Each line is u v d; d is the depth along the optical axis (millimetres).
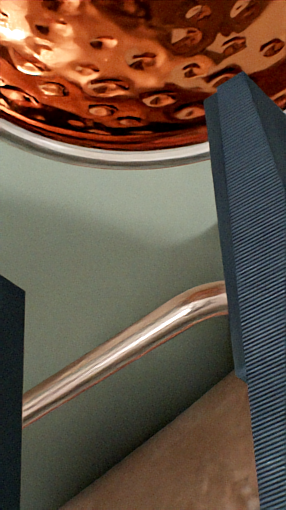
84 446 338
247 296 91
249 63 184
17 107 168
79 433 334
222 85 108
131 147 161
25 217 283
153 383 331
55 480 343
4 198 278
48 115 170
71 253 294
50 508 349
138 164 161
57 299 302
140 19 208
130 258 302
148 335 237
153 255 303
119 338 240
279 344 86
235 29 195
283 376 84
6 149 270
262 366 86
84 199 286
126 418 336
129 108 181
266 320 88
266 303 89
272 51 183
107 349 240
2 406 119
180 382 335
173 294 314
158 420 341
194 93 183
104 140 161
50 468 339
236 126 103
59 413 327
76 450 338
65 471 342
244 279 92
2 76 183
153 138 164
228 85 107
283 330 86
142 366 326
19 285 295
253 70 182
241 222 96
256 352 87
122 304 310
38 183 279
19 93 176
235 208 97
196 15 203
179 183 292
